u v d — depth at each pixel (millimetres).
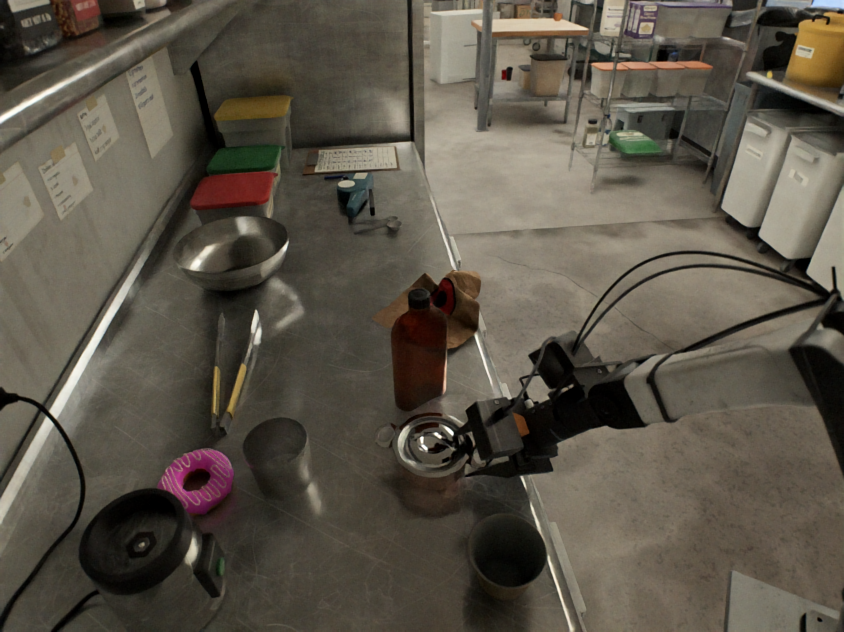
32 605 589
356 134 1905
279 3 1615
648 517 1621
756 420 1928
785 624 568
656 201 3486
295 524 678
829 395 356
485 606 590
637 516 1625
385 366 923
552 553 643
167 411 842
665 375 493
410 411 836
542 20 4799
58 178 906
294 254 1244
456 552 644
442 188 3695
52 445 775
